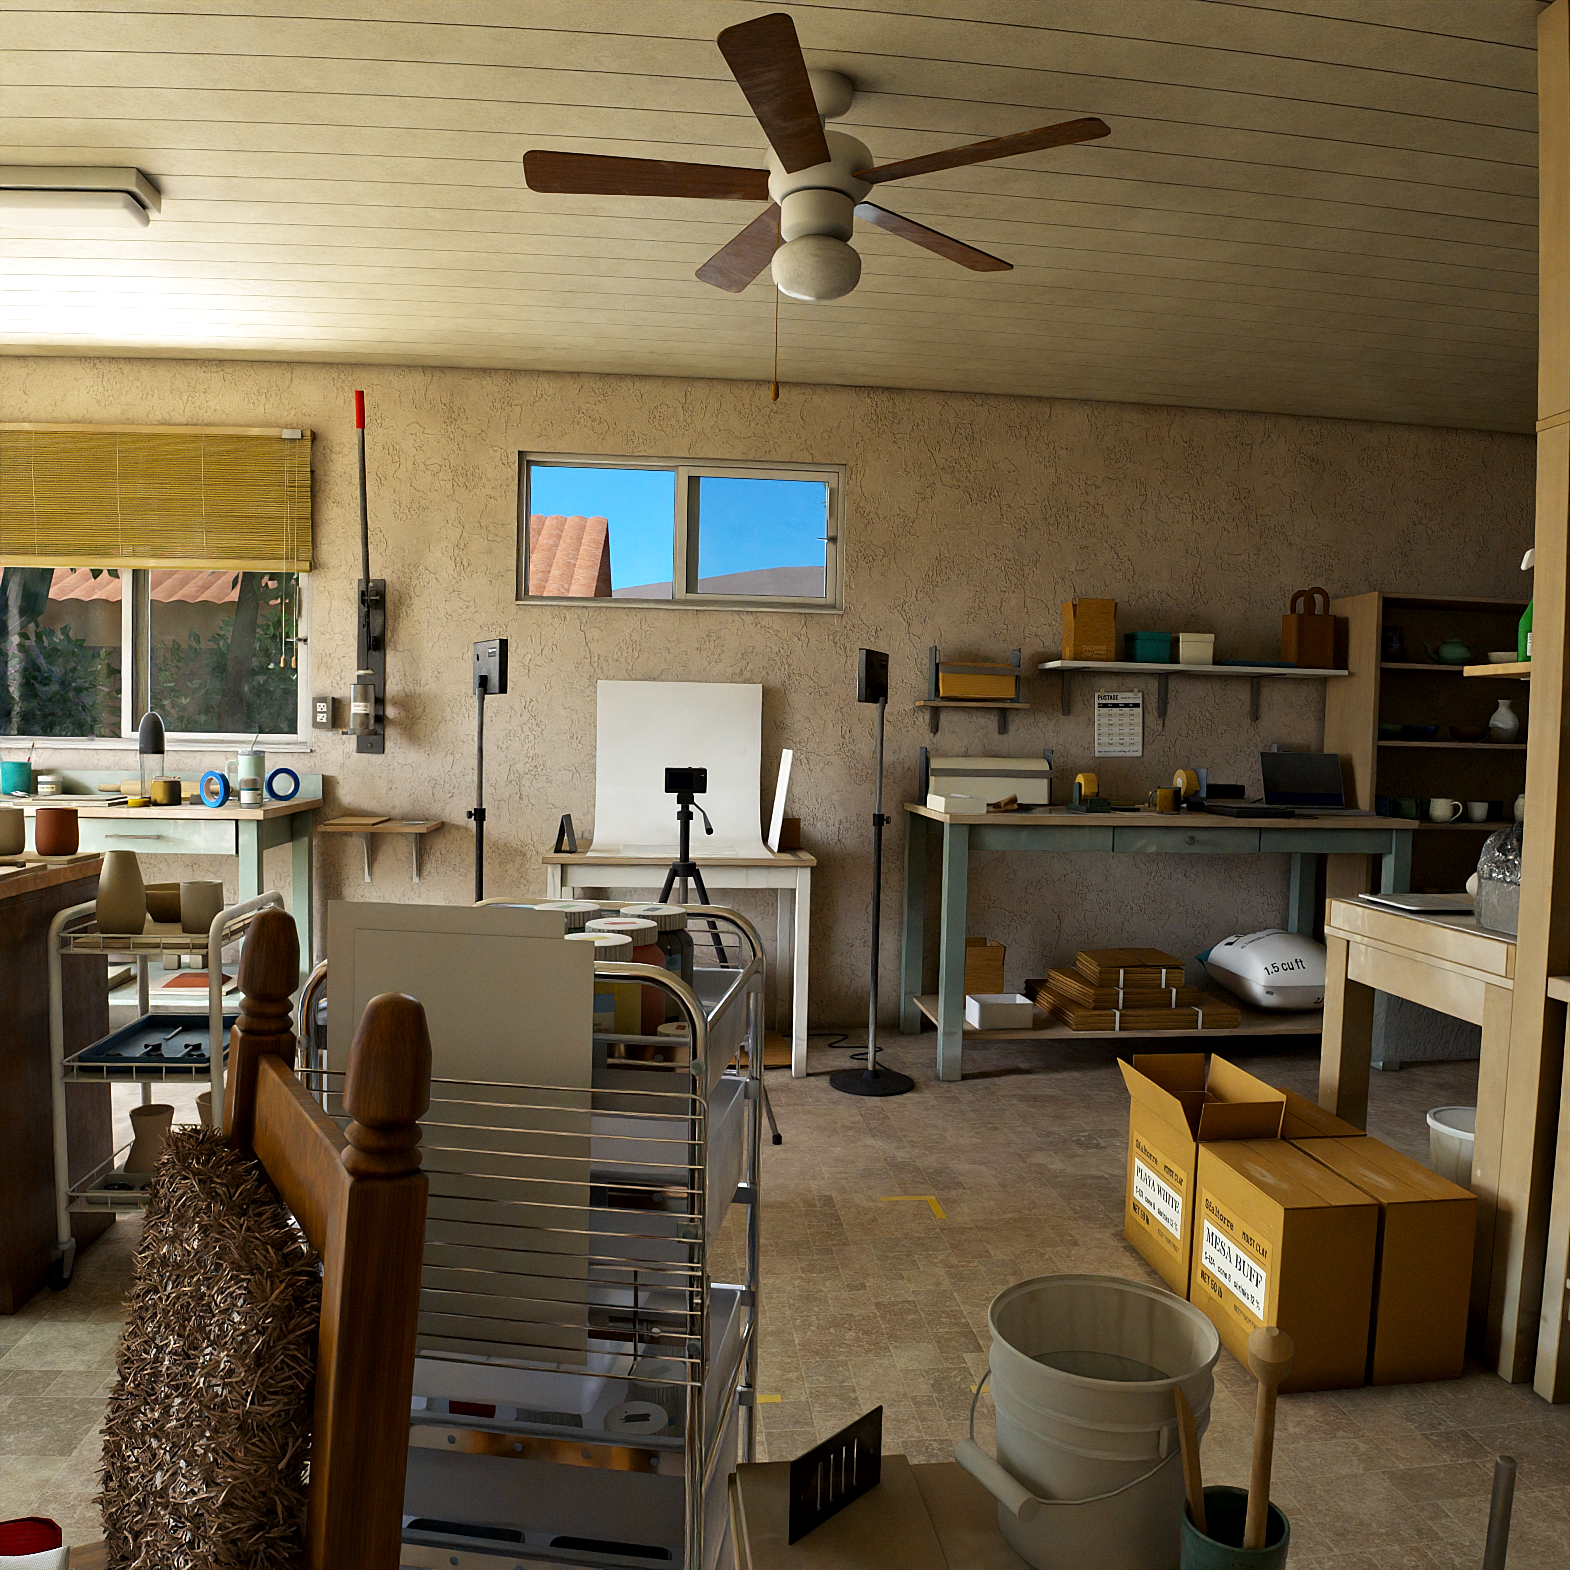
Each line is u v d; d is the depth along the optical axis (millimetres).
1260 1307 2079
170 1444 804
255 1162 906
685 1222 1036
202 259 3308
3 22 2113
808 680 4558
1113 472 4646
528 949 1043
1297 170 2660
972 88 2371
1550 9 1970
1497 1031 2145
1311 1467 1816
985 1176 3086
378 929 1061
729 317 3782
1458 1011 2268
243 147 2645
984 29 2160
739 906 4574
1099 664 4400
